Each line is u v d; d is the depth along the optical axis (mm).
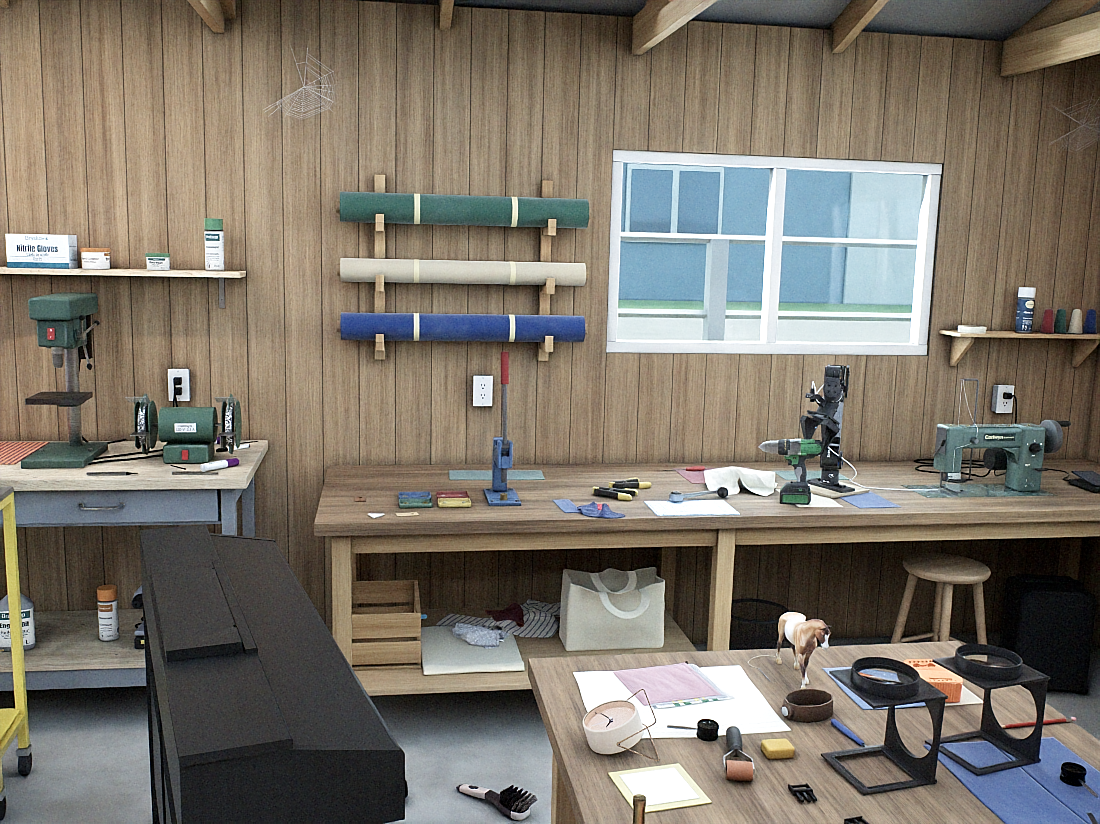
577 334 4008
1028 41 4049
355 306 3987
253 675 1915
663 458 4280
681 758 1799
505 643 3792
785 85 4109
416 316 3919
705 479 3812
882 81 4168
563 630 3818
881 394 4386
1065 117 4315
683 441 4282
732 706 2008
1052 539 4628
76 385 3653
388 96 3882
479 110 3941
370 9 3822
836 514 3496
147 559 2581
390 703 3792
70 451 3579
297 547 4103
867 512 3533
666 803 1646
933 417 4440
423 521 3281
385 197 3816
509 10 3899
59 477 3314
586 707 1985
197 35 3744
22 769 3188
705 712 1979
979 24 4140
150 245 3835
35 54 3670
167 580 2360
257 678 1902
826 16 4057
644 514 3435
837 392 3513
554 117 3989
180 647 1978
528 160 4000
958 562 3939
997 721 1892
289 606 2413
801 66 4106
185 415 3557
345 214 3798
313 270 3941
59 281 3805
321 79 3835
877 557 4506
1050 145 4324
